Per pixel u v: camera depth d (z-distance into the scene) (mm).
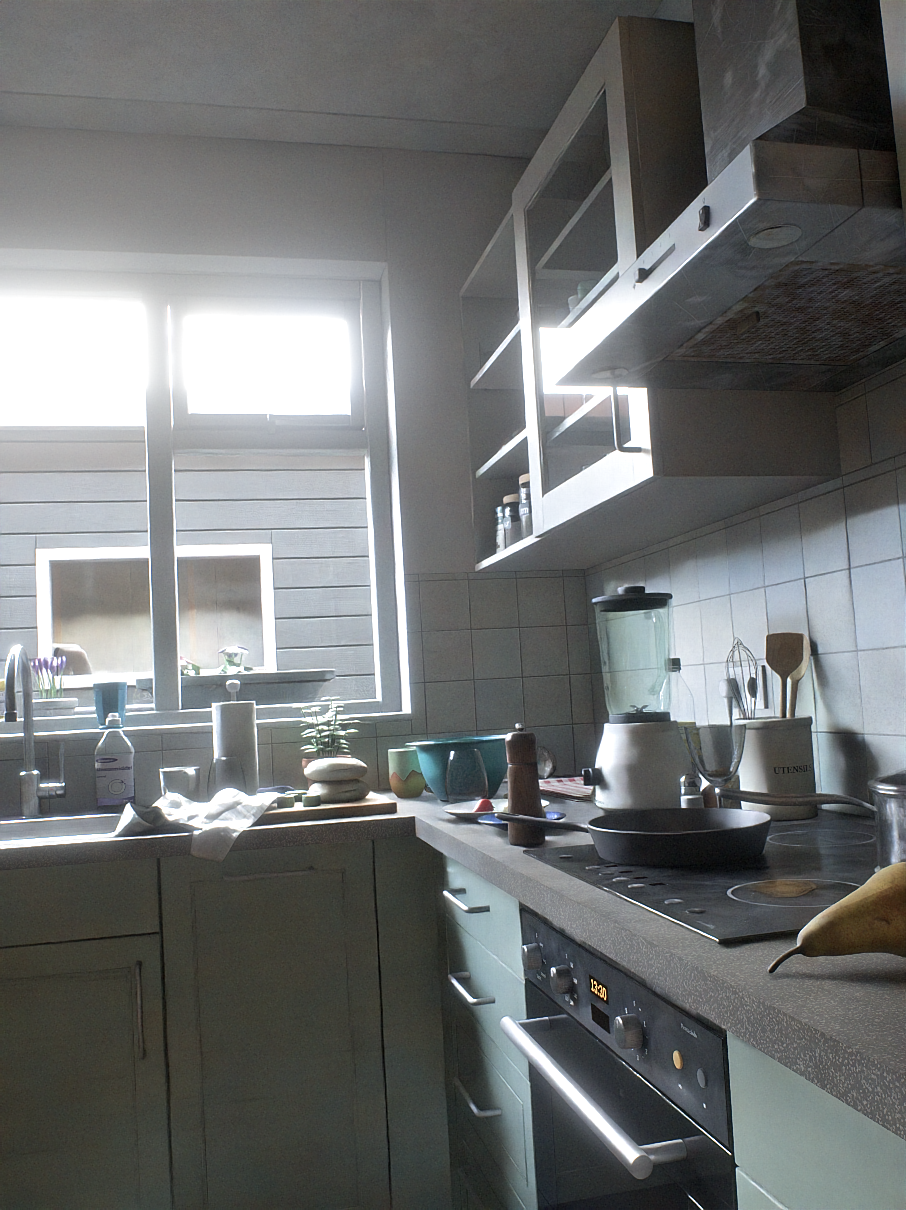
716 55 1385
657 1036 1009
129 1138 1851
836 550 1656
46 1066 1830
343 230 2699
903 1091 581
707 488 1685
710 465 1588
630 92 1617
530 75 2452
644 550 2384
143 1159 1853
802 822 1599
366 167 2729
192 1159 1872
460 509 2704
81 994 1855
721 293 1194
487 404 2717
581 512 1867
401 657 2718
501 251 2458
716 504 1845
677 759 1818
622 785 1813
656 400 1578
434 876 2019
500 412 2724
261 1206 1892
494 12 2211
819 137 1022
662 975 898
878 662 1560
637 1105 1064
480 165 2805
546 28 2276
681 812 1468
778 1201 800
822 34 1202
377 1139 1951
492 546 2686
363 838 1956
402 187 2747
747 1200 842
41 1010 1837
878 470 1544
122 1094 1855
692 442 1584
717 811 1445
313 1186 1916
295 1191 1908
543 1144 1386
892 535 1518
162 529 2643
